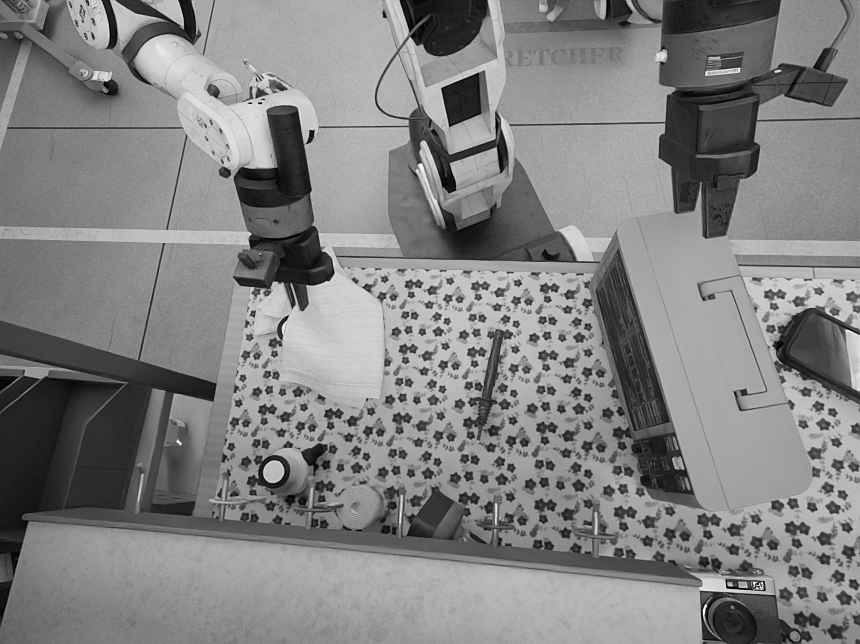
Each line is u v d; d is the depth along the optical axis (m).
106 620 0.464
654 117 1.832
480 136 1.067
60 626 0.468
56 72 2.212
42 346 0.631
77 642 0.463
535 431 0.779
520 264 0.849
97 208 2.017
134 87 2.144
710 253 0.581
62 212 2.031
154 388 0.874
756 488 0.513
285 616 0.447
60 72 2.210
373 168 1.916
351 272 0.880
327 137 1.974
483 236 1.614
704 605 0.665
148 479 0.879
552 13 1.966
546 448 0.771
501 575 0.435
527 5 2.014
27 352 0.612
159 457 0.904
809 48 1.826
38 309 1.935
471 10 0.825
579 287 0.826
